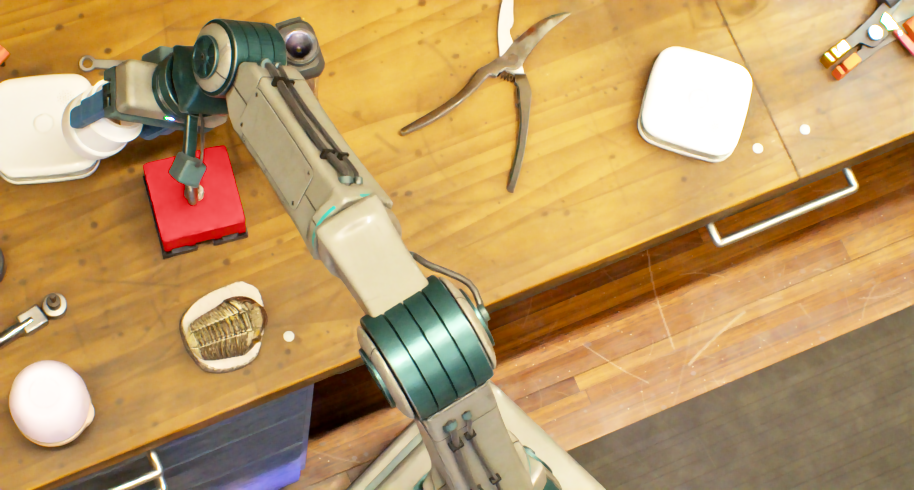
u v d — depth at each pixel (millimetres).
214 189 2290
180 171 1986
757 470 3239
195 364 2299
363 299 1775
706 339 3290
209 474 2728
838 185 3373
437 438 1838
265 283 2328
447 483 1992
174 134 2363
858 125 2433
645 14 2447
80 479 2409
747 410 3261
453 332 1747
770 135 2421
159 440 2285
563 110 2408
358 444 3202
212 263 2329
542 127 2401
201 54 1939
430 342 1745
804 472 3244
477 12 2430
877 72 2452
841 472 3248
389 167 2374
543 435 2317
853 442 3262
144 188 2344
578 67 2423
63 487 2411
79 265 2316
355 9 2419
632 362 3270
